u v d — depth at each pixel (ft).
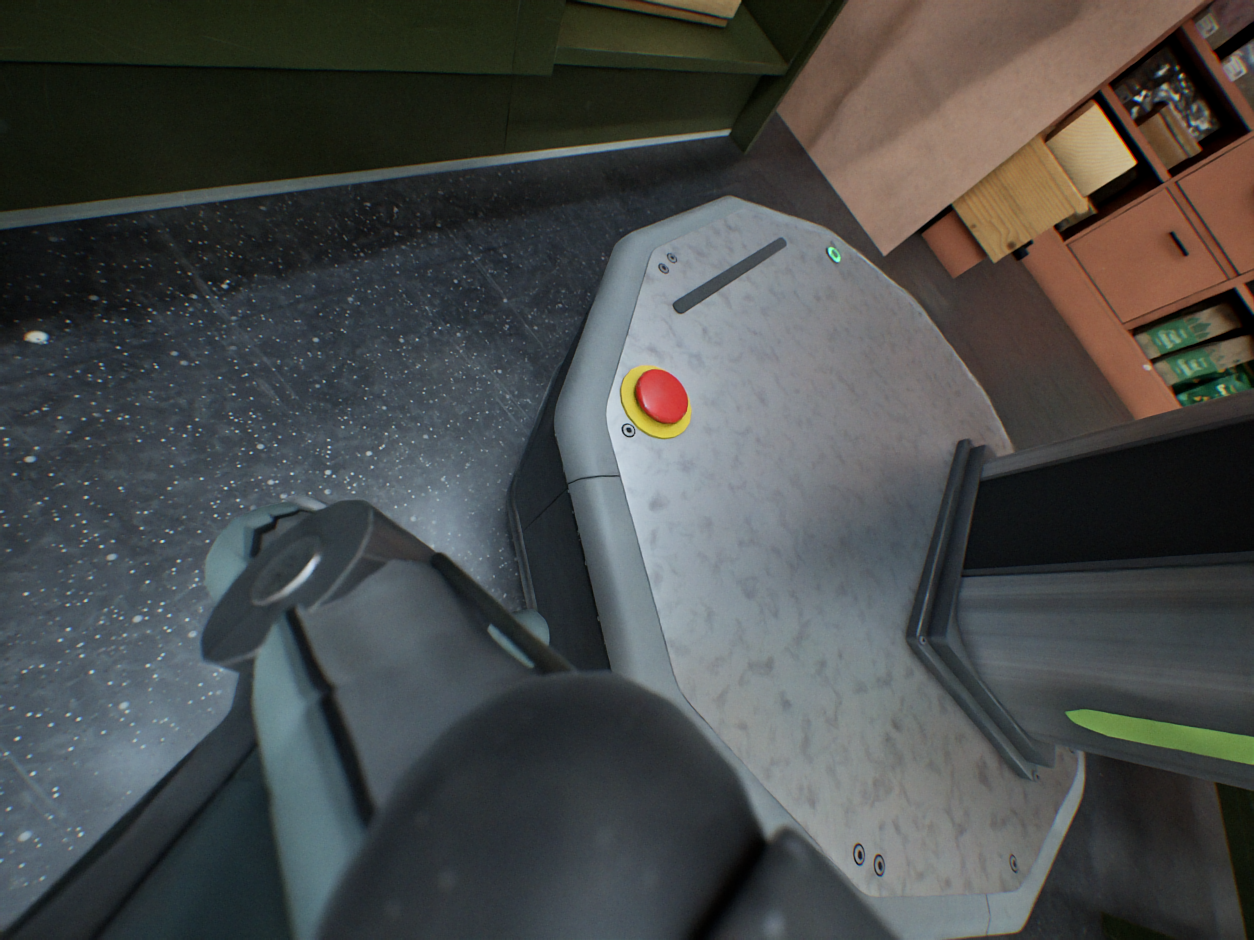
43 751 0.772
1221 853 3.031
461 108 1.508
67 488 0.895
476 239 1.637
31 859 0.729
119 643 0.858
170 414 1.017
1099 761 2.624
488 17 1.142
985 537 0.908
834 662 0.697
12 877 0.715
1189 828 2.917
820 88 3.381
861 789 0.636
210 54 0.848
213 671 0.909
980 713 0.807
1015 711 0.775
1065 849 2.157
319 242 1.334
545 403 1.217
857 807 0.621
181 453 1.003
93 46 0.744
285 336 1.196
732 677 0.592
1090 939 2.017
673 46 1.854
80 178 1.005
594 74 1.785
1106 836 2.381
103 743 0.807
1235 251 5.311
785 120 3.662
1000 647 0.738
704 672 0.573
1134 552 0.667
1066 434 4.683
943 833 0.687
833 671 0.689
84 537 0.883
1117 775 2.675
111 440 0.952
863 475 0.928
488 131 1.663
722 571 0.646
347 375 1.242
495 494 1.338
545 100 1.725
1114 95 5.250
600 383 0.657
